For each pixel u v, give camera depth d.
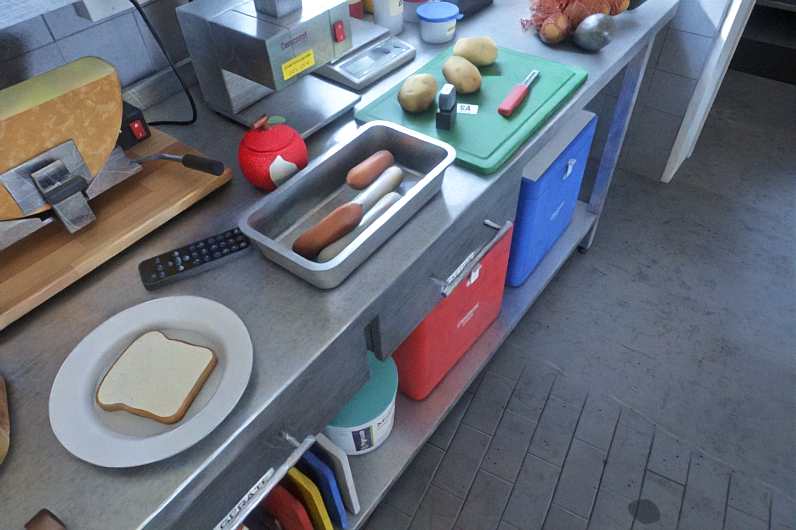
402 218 0.807
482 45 1.095
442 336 1.293
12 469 0.584
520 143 0.949
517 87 1.037
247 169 0.844
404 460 1.297
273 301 0.733
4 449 0.585
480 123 0.984
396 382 1.223
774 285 1.883
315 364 0.678
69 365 0.651
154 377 0.637
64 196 0.703
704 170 2.330
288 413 0.689
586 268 1.967
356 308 0.719
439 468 1.484
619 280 1.923
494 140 0.946
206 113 1.069
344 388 0.789
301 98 1.049
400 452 1.311
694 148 2.440
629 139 2.256
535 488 1.439
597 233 2.089
